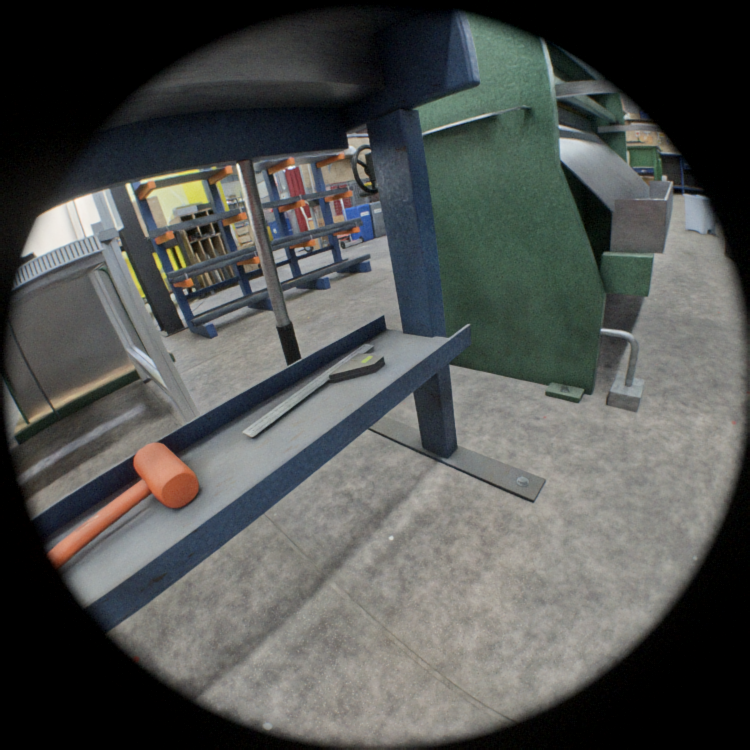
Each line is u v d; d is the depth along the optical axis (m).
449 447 0.799
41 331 1.439
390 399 0.462
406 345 0.641
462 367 1.211
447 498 0.720
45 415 1.490
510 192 0.807
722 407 0.741
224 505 0.312
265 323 2.279
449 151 0.857
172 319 2.589
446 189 0.921
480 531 0.634
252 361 1.688
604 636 0.416
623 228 0.729
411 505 0.723
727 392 0.781
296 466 0.365
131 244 2.248
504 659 0.431
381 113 0.496
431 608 0.524
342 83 0.414
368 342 0.693
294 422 0.480
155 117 0.342
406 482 0.785
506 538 0.608
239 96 0.370
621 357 1.055
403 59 0.424
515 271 0.904
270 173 2.599
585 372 0.899
